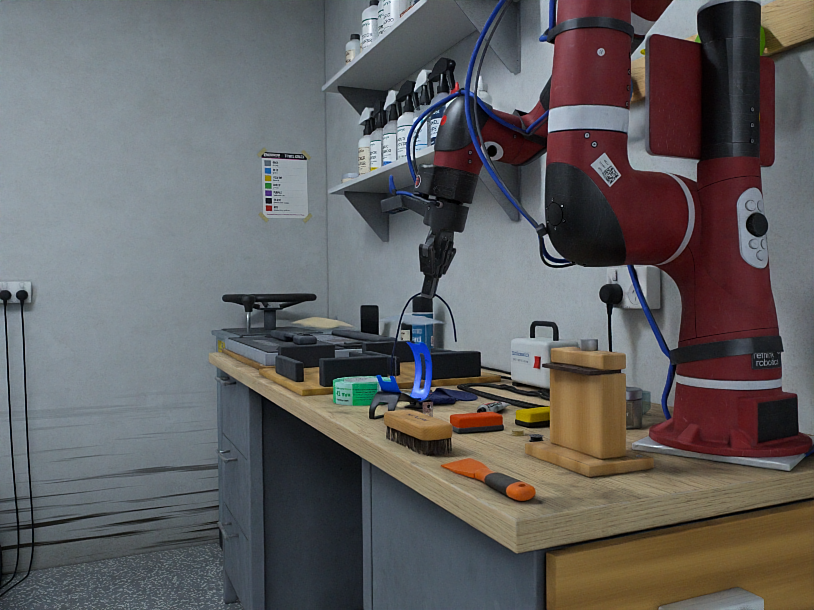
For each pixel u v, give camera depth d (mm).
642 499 767
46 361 2887
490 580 821
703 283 982
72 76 2904
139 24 3004
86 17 2921
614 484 822
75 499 2941
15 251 2834
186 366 3110
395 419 1036
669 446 967
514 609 774
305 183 3309
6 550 2842
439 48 2189
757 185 964
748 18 953
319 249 3344
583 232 939
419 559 1001
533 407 1316
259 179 3223
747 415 927
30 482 2840
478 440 1063
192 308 3115
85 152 2930
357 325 3001
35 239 2862
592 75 913
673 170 1359
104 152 2959
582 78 917
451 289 2209
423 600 991
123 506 3017
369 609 1187
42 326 2878
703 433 958
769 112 1058
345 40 3070
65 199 2903
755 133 964
